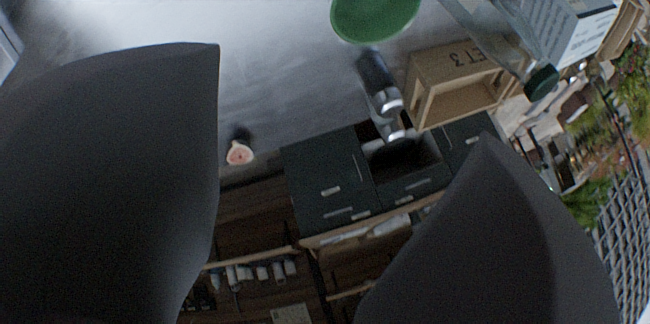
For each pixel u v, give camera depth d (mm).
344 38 216
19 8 70
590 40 156
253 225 2169
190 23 204
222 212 2250
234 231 2166
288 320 1796
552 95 3307
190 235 66
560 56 180
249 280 1816
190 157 55
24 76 129
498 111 2710
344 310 1779
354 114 432
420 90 405
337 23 207
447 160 1573
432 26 292
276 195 2253
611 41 336
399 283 56
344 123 449
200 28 214
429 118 413
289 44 269
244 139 404
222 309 1879
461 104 414
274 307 1857
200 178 66
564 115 4006
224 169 2385
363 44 228
